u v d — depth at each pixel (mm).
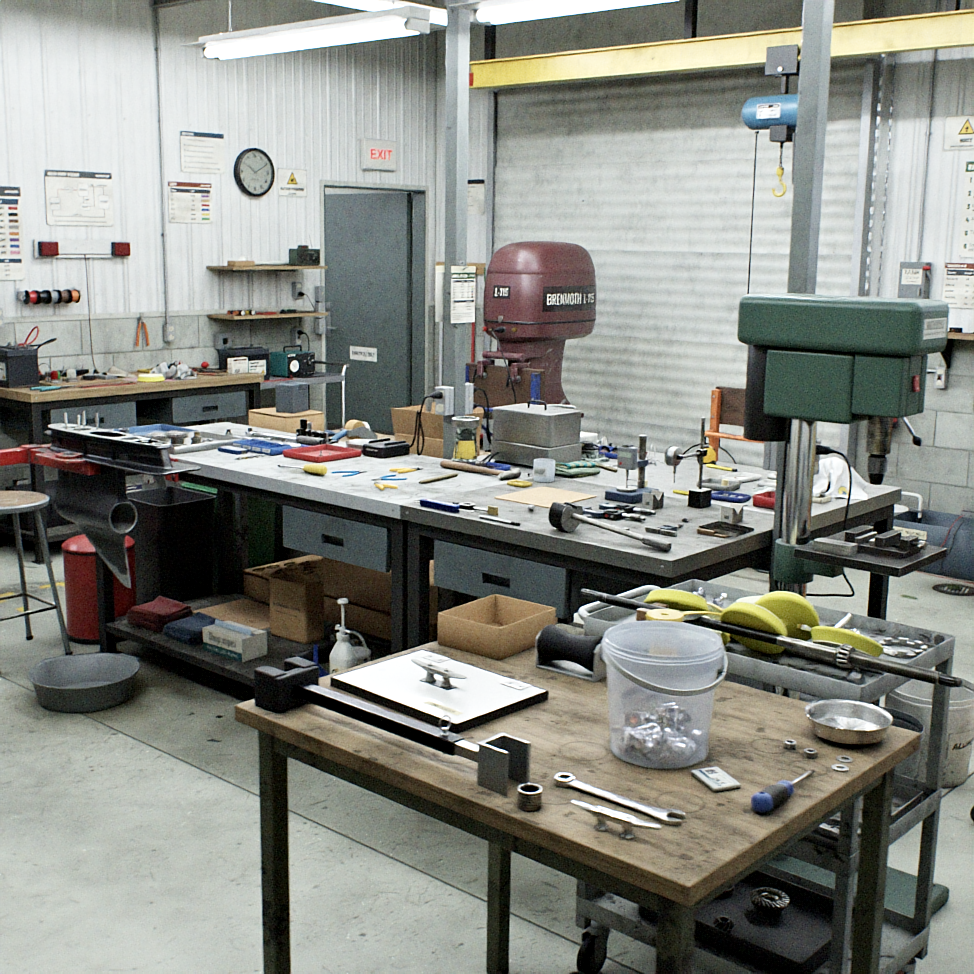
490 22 4396
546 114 8574
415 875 3502
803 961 2710
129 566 5459
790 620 2732
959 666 5310
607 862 1834
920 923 2884
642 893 1843
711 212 7820
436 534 3908
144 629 5180
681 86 7864
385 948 3140
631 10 7712
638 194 8162
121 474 4437
